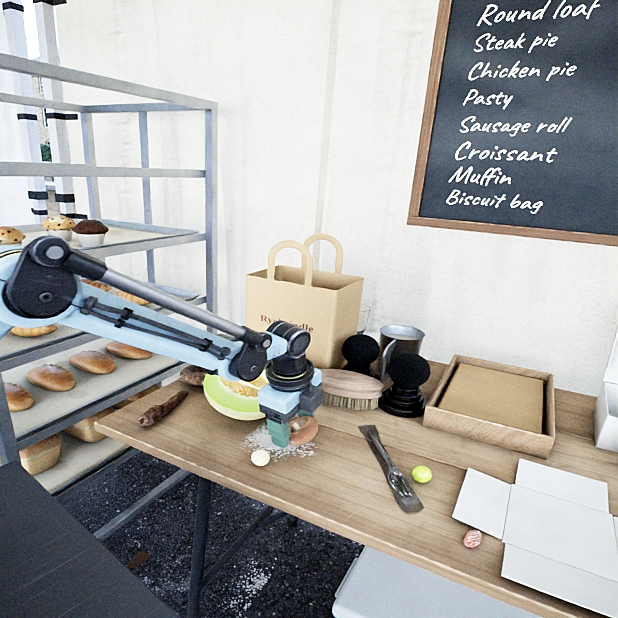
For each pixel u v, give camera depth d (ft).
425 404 2.736
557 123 2.783
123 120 4.676
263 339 1.626
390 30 3.254
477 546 1.738
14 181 5.820
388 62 3.330
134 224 4.472
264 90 3.817
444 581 3.005
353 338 2.927
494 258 3.367
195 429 2.439
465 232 3.396
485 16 2.784
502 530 1.816
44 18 4.537
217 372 1.693
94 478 3.616
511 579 1.562
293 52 3.626
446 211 3.259
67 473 3.658
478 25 2.816
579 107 2.706
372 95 3.461
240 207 4.271
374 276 3.922
